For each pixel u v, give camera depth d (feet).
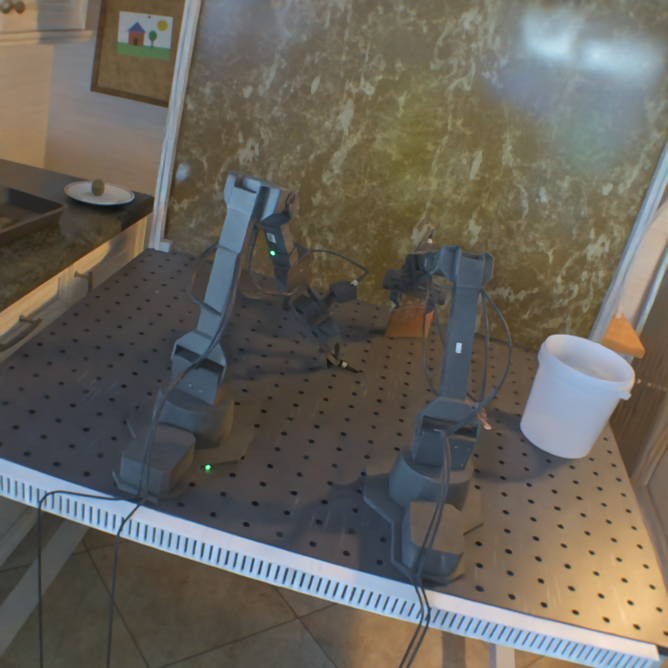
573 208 5.546
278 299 5.837
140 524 3.268
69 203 6.227
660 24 4.841
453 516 3.511
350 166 5.716
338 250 6.038
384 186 5.739
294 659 5.967
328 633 6.316
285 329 5.374
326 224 5.958
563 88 5.170
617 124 5.208
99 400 4.014
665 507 7.964
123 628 5.834
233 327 5.212
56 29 5.828
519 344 6.120
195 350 3.706
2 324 4.771
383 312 6.086
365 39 5.268
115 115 8.146
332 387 4.769
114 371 4.322
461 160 5.544
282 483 3.737
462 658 6.358
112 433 3.773
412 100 5.409
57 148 8.441
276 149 5.755
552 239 5.683
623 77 5.053
